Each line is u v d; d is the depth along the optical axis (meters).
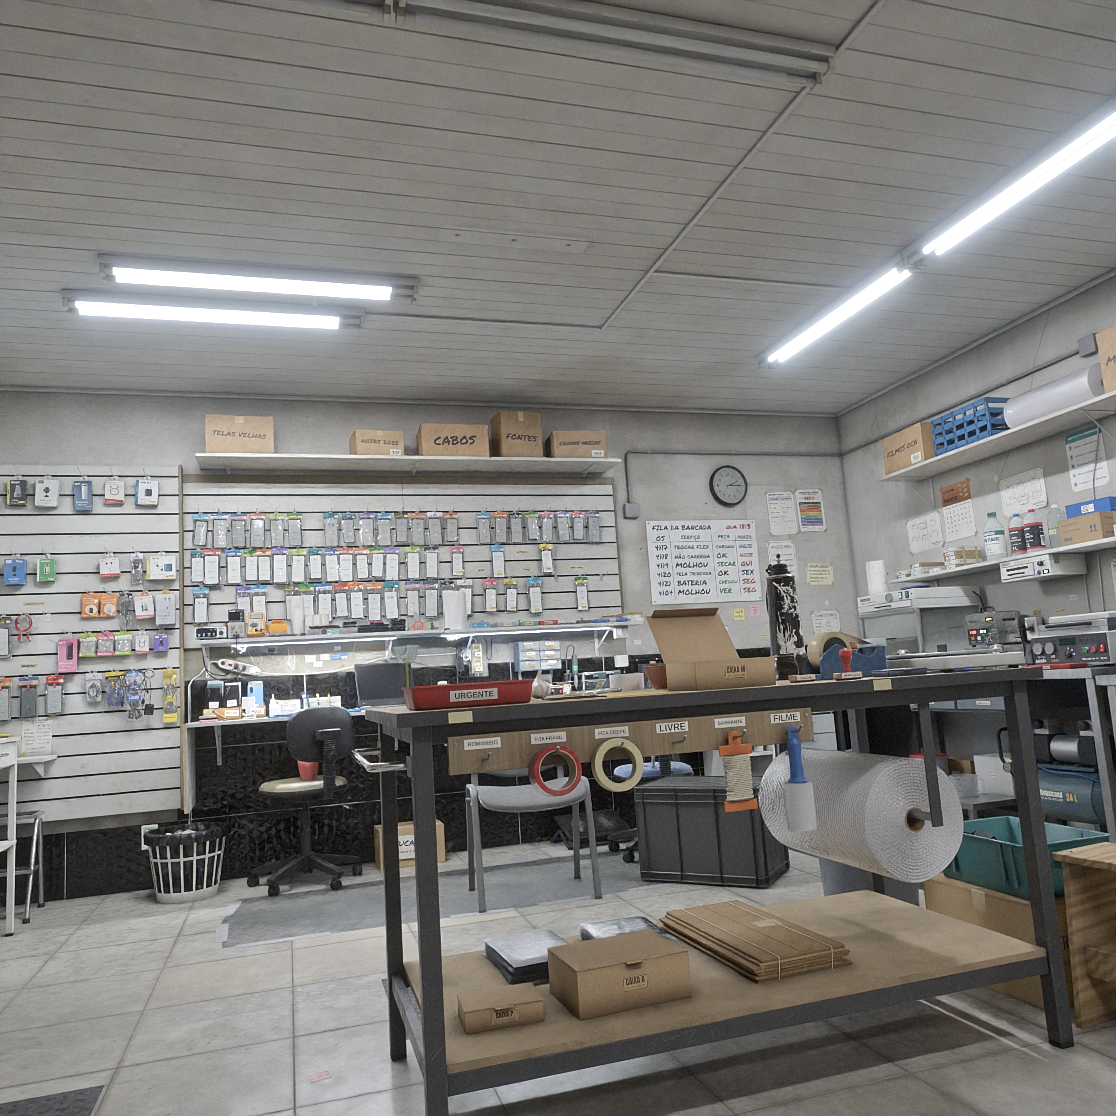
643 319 4.365
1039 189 3.373
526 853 4.856
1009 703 2.196
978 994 2.435
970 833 2.709
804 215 3.455
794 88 2.688
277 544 4.971
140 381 4.754
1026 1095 1.866
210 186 3.002
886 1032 2.227
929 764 2.097
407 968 2.267
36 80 2.444
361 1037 2.415
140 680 4.617
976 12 2.425
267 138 2.763
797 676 2.141
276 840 4.761
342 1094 2.079
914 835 2.152
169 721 4.599
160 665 4.655
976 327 4.760
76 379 4.666
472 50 2.439
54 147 2.740
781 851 4.016
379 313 4.091
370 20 2.306
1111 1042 2.089
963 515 5.111
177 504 4.800
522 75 2.553
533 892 3.943
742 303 4.248
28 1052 2.462
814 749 2.541
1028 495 4.662
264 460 4.833
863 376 5.460
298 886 4.390
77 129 2.663
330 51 2.408
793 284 4.049
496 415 5.302
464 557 5.290
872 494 5.899
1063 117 2.925
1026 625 4.629
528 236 3.479
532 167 3.012
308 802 4.839
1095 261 4.040
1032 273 4.123
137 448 4.857
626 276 3.881
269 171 2.938
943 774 2.206
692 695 1.897
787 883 3.811
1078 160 3.190
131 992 2.923
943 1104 1.851
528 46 2.437
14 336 4.088
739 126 2.860
